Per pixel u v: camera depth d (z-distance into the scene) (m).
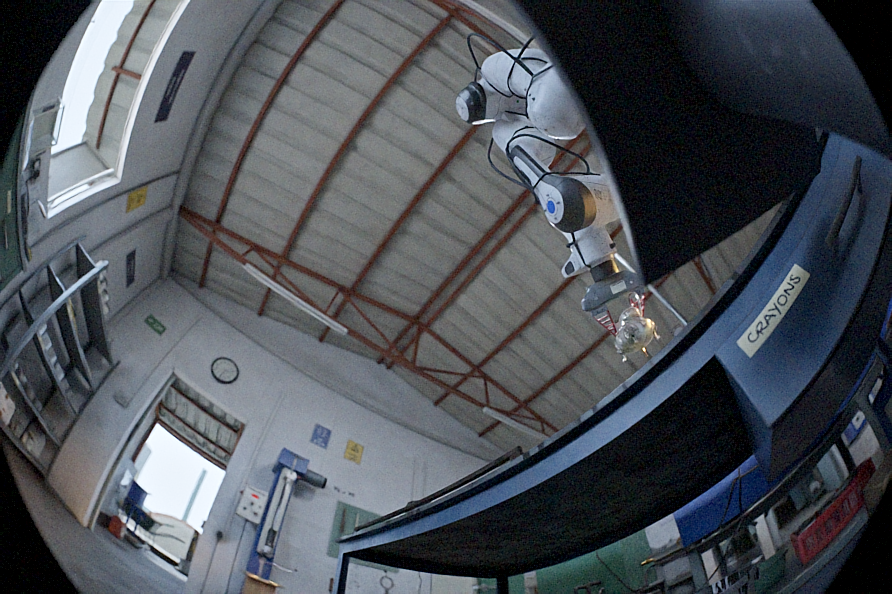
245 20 1.243
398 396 4.122
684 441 0.437
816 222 0.154
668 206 0.178
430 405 4.403
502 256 3.511
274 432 2.543
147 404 1.698
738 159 0.150
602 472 0.461
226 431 3.761
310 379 3.338
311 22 1.626
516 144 0.601
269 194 2.592
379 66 2.097
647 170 0.167
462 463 3.906
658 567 1.932
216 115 1.903
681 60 0.118
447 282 3.660
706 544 0.498
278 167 2.460
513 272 3.554
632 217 0.185
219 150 2.137
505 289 3.649
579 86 0.142
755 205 0.167
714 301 0.281
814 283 0.151
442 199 3.077
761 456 0.316
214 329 2.778
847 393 0.214
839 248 0.117
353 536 0.672
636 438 0.408
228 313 3.064
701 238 0.189
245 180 2.423
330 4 1.550
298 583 1.534
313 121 2.290
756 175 0.153
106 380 1.378
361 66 2.042
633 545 0.883
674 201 0.176
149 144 1.294
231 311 3.117
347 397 3.517
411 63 2.115
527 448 4.534
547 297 3.582
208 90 1.565
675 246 0.194
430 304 3.820
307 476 2.230
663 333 3.420
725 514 0.508
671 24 0.099
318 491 2.398
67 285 0.863
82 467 0.707
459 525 0.577
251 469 2.092
